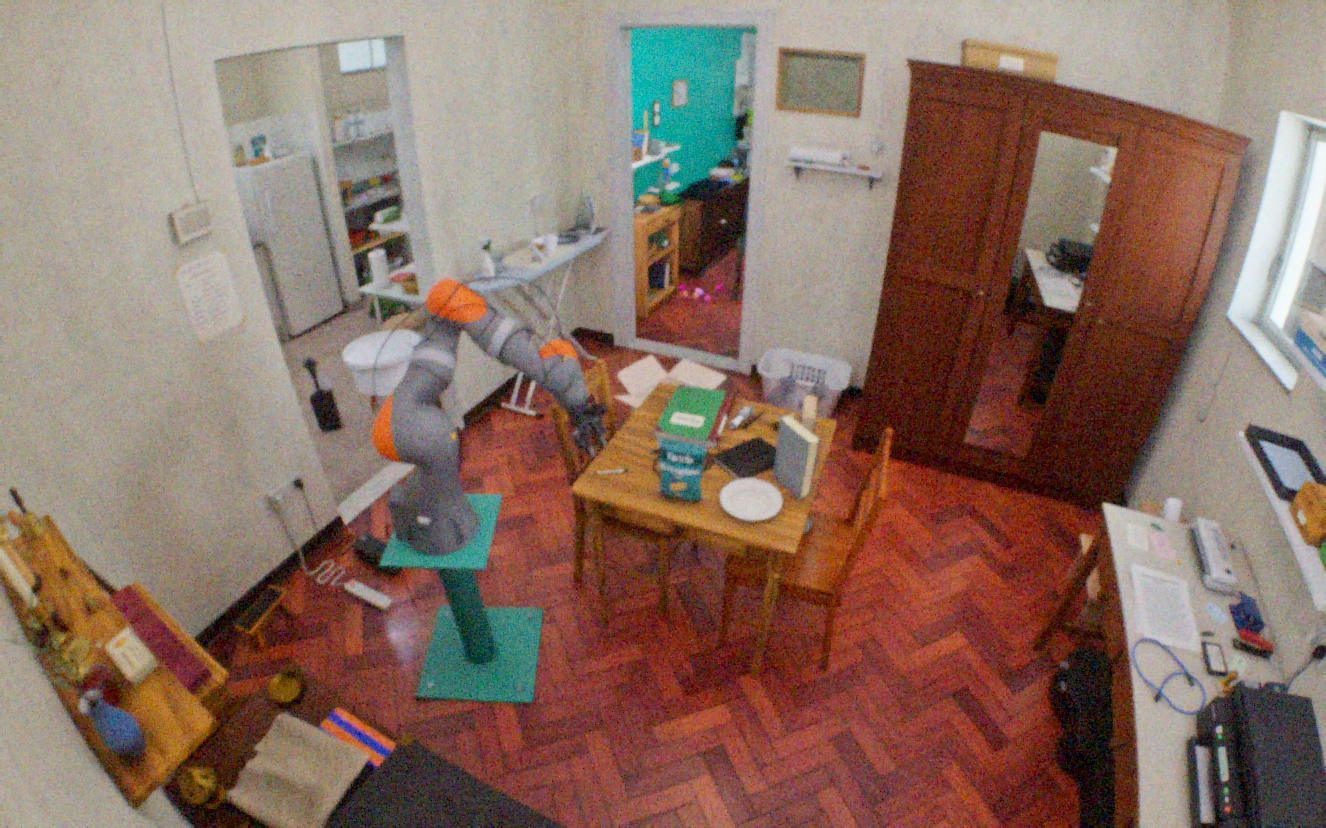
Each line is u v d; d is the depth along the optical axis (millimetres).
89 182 1356
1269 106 1498
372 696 1997
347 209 4754
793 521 1757
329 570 2518
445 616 2321
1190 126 1719
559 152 3673
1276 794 693
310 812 919
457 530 1750
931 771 1730
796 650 2199
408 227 2903
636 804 1702
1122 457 2532
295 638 2187
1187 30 1873
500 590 2465
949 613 2298
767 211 3391
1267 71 1468
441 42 2541
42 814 273
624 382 3210
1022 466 2818
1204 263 1946
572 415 1858
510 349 1761
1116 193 2024
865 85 2793
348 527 2760
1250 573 1400
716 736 1906
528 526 2796
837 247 3314
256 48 1742
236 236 1927
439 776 893
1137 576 1464
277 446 2323
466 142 2913
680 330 4553
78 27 1124
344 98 4933
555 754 1849
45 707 550
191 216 1701
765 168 3253
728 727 1934
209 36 1558
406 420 1556
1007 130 2128
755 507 1805
